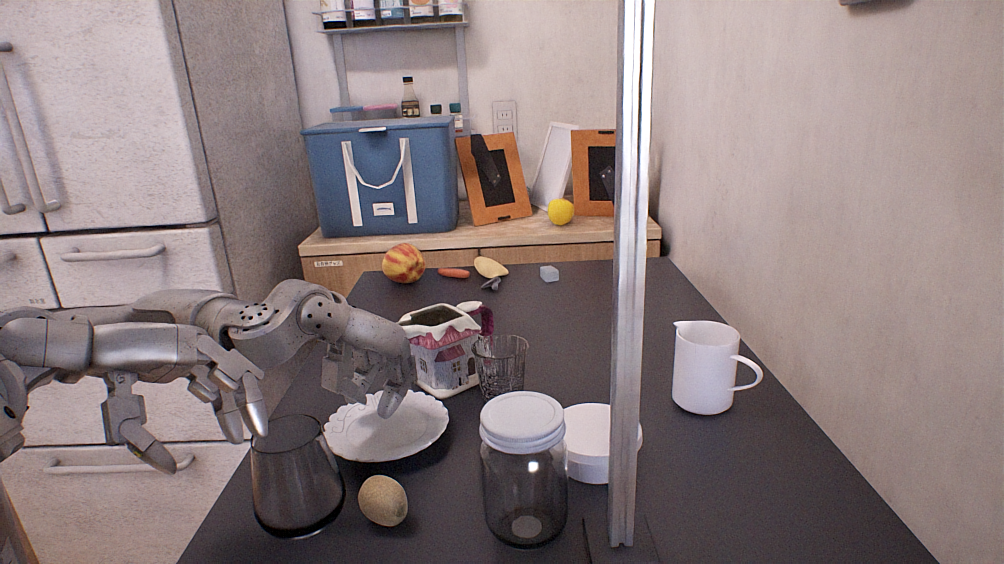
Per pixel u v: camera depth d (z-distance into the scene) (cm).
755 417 71.3
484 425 49.9
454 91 188.9
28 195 123.9
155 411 143.6
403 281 120.8
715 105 119.4
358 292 119.6
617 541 51.6
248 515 59.5
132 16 111.3
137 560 161.4
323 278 159.0
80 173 122.3
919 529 63.1
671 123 151.4
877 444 70.4
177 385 140.9
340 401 79.8
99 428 145.4
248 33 151.1
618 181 40.7
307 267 157.8
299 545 55.4
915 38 60.2
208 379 49.9
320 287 58.4
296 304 56.2
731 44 109.3
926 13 58.3
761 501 57.7
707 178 126.5
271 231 161.3
